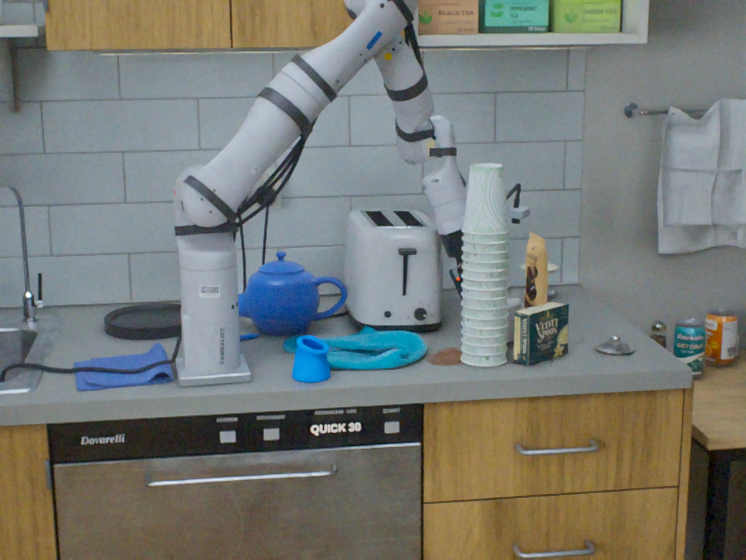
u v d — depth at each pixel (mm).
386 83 2017
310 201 2431
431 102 2056
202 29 2018
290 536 1963
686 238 2522
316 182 2423
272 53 2353
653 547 2068
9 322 2276
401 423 1945
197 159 2378
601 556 2057
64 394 1869
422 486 1994
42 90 2305
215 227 1886
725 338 2477
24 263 2259
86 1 1981
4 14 2263
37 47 2287
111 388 1896
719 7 2459
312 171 2417
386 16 1860
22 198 2347
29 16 2271
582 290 2498
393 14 1865
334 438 1935
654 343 2117
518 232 2509
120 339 2166
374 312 2168
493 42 2113
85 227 2378
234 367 1937
